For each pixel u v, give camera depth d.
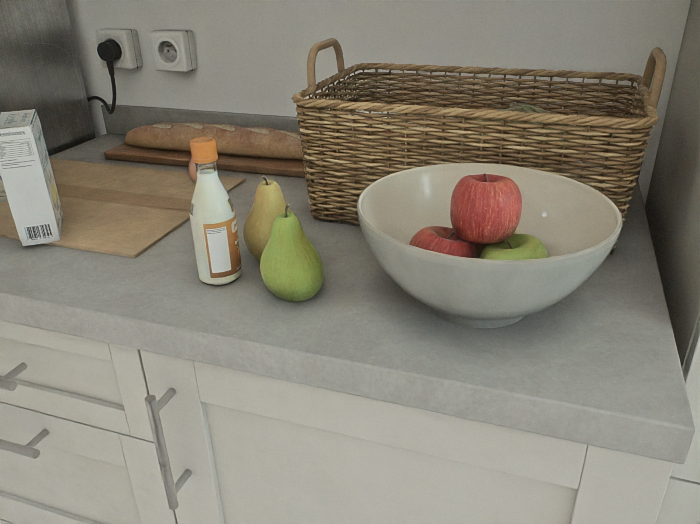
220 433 0.711
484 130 0.699
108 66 1.167
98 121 1.310
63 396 0.769
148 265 0.741
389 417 0.602
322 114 0.761
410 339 0.590
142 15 1.163
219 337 0.602
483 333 0.597
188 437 0.721
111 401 0.753
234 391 0.659
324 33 1.063
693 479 0.657
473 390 0.528
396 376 0.549
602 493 0.557
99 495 0.860
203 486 0.755
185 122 1.214
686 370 0.612
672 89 0.908
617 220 0.562
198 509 0.781
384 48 1.040
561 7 0.925
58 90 1.175
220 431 0.709
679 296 0.680
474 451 0.585
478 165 0.712
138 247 0.777
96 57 1.240
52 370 0.765
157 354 0.673
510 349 0.573
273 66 1.121
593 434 0.508
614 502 0.557
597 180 0.688
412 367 0.551
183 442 0.729
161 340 0.632
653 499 0.541
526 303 0.530
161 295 0.675
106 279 0.711
